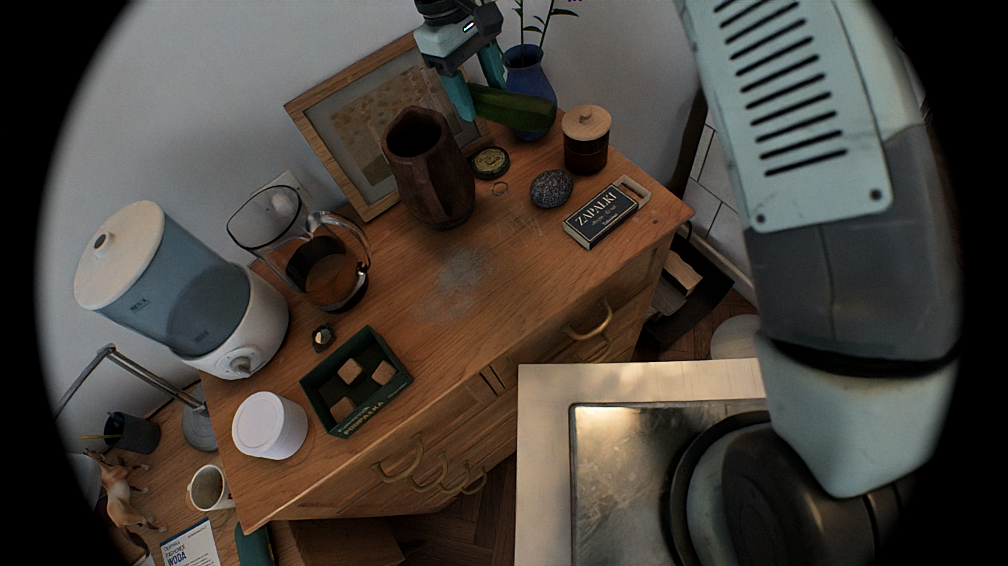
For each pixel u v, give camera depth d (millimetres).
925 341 120
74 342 648
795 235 153
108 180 528
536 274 651
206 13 470
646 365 619
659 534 317
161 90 500
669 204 669
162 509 738
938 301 117
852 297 139
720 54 156
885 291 129
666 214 661
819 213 142
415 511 1094
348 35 604
